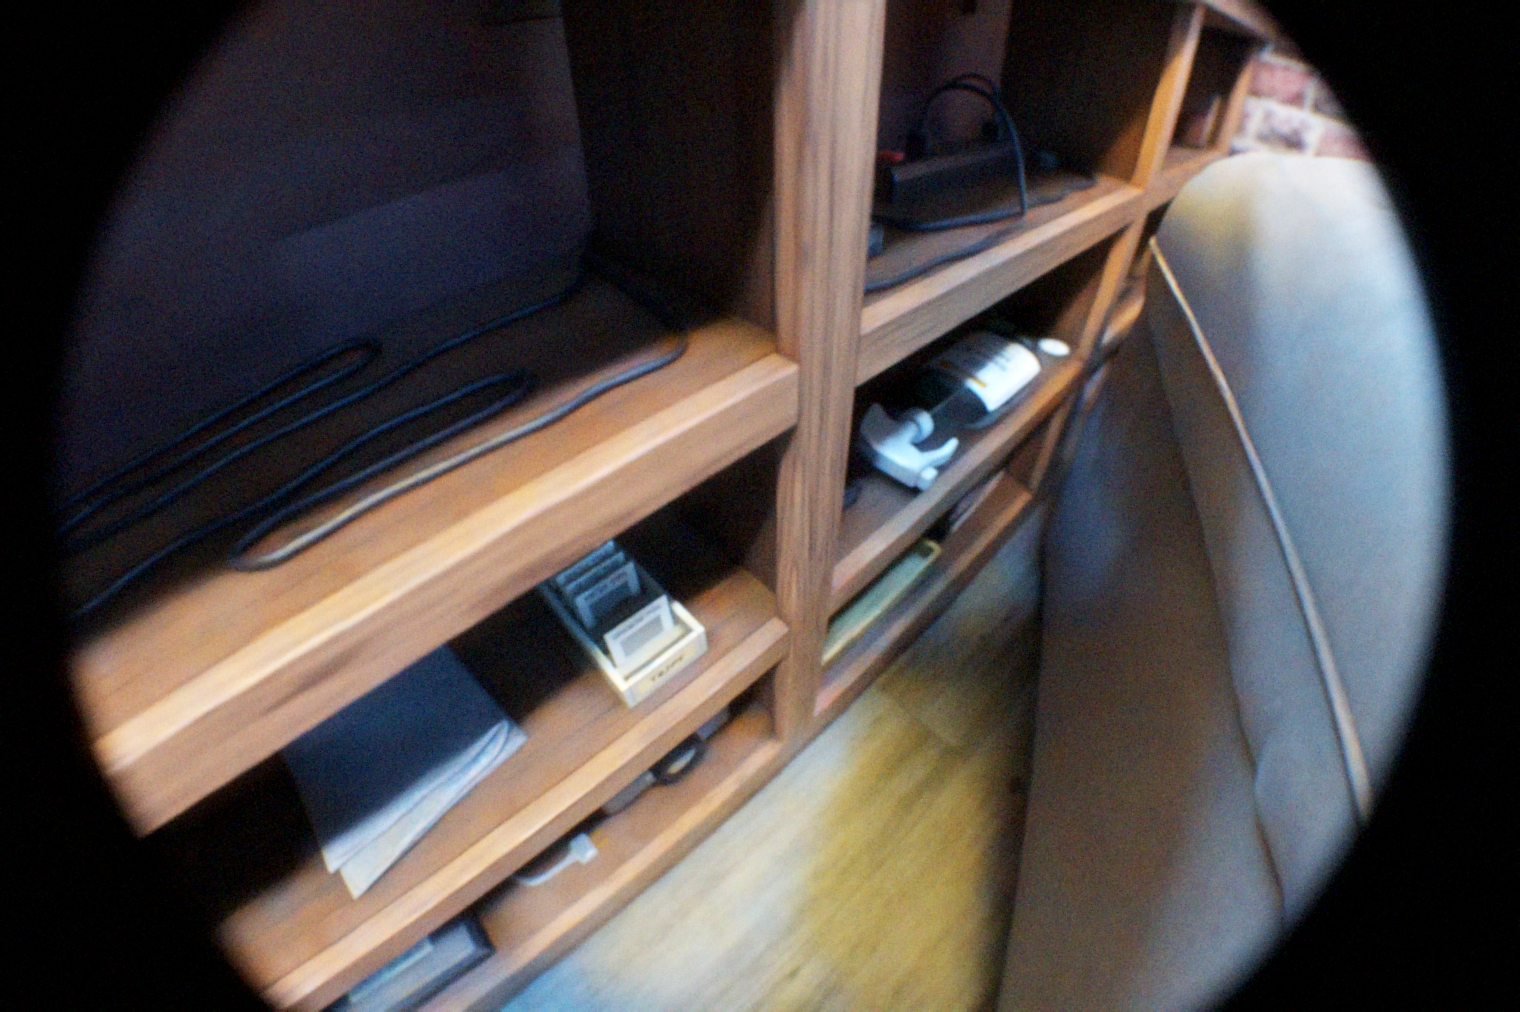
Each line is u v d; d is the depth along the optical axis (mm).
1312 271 234
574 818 350
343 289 319
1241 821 225
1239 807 230
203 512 210
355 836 300
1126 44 478
